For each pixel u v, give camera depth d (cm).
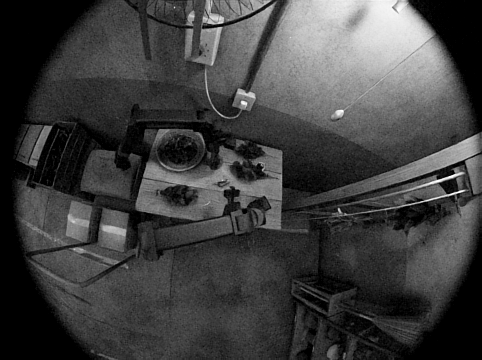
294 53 40.3
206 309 122.3
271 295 145.1
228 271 140.4
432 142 59.3
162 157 74.2
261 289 144.2
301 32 32.9
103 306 87.4
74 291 78.0
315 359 87.2
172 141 74.1
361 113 59.3
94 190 77.9
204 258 137.3
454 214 48.1
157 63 44.5
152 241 27.1
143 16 12.8
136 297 104.5
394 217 44.8
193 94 61.3
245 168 80.1
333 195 59.9
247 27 33.5
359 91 48.4
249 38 37.1
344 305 101.8
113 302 93.5
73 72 35.6
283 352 125.2
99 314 82.0
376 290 92.5
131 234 95.1
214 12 28.8
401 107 47.7
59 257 81.4
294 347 119.0
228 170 84.8
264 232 163.3
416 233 75.3
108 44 31.0
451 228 48.4
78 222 67.3
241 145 83.6
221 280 135.7
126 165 63.9
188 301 119.8
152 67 45.9
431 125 48.4
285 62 44.1
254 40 37.6
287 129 80.7
